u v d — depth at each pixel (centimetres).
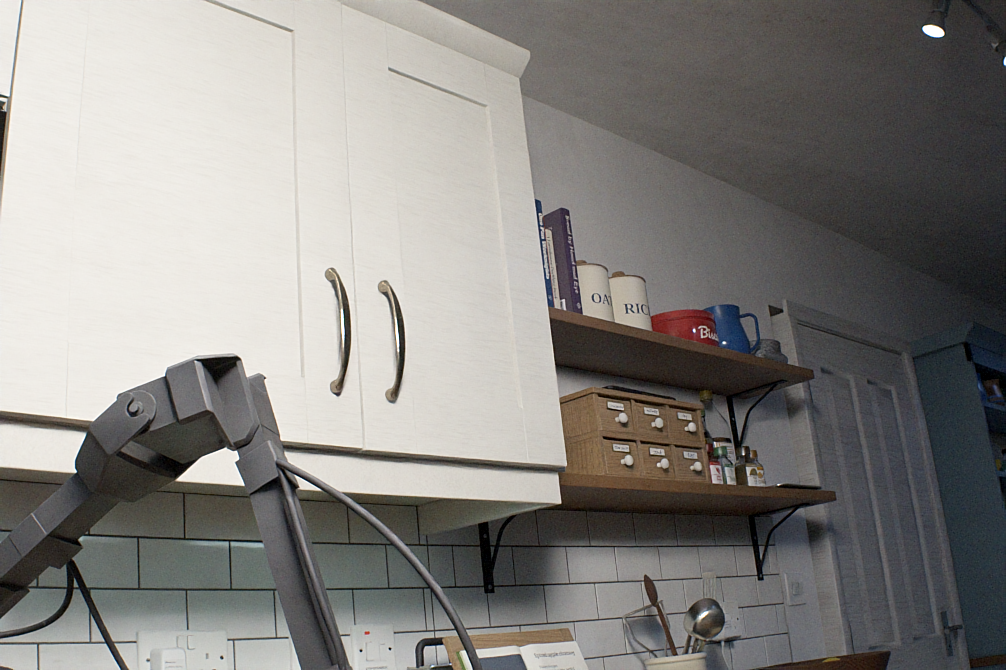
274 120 145.5
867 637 282.9
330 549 172.0
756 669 243.7
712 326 239.0
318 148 148.7
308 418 133.6
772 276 310.8
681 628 229.7
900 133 285.5
